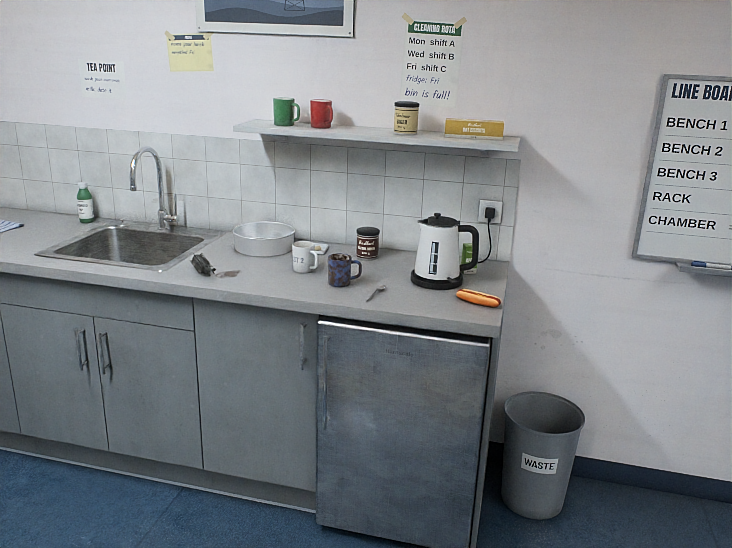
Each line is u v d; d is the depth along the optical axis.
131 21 2.573
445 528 2.229
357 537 2.368
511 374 2.664
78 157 2.820
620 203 2.345
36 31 2.687
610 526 2.464
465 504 2.178
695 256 2.326
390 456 2.189
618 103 2.241
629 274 2.419
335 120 2.501
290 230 2.612
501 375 2.676
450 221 2.189
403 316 2.011
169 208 2.791
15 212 2.924
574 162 2.338
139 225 2.789
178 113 2.651
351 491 2.276
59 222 2.801
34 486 2.570
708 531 2.456
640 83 2.205
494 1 2.233
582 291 2.482
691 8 2.099
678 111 2.189
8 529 2.349
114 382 2.430
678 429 2.566
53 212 2.944
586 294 2.482
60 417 2.555
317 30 2.396
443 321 1.984
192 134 2.665
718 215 2.263
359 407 2.156
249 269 2.332
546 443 2.347
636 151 2.276
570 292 2.495
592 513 2.528
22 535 2.324
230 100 2.579
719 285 2.353
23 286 2.389
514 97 2.317
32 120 2.828
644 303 2.440
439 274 2.196
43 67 2.732
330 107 2.339
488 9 2.245
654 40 2.153
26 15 2.675
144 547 2.289
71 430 2.563
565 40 2.218
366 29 2.365
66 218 2.861
